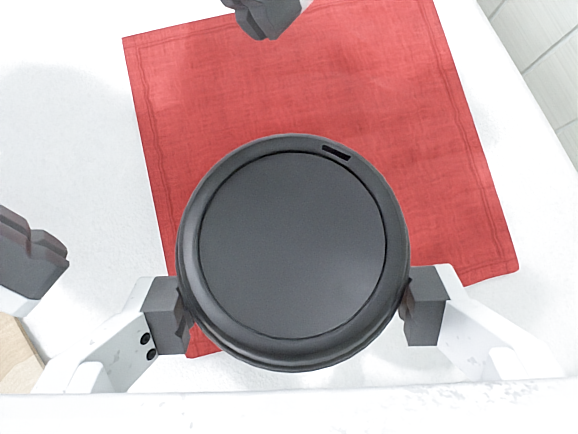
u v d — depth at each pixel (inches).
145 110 10.47
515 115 10.85
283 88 10.67
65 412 2.86
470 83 10.96
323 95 10.68
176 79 10.63
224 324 3.84
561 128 14.03
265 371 9.64
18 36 10.79
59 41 10.80
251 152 4.13
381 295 3.83
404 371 9.73
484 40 11.18
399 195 10.32
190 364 9.61
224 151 10.36
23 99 10.51
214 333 4.01
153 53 10.72
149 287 4.56
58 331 9.63
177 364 9.60
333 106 10.64
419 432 2.60
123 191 10.21
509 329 3.68
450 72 10.89
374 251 3.98
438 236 10.18
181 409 2.85
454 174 10.45
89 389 3.37
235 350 4.06
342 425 2.67
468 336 3.96
